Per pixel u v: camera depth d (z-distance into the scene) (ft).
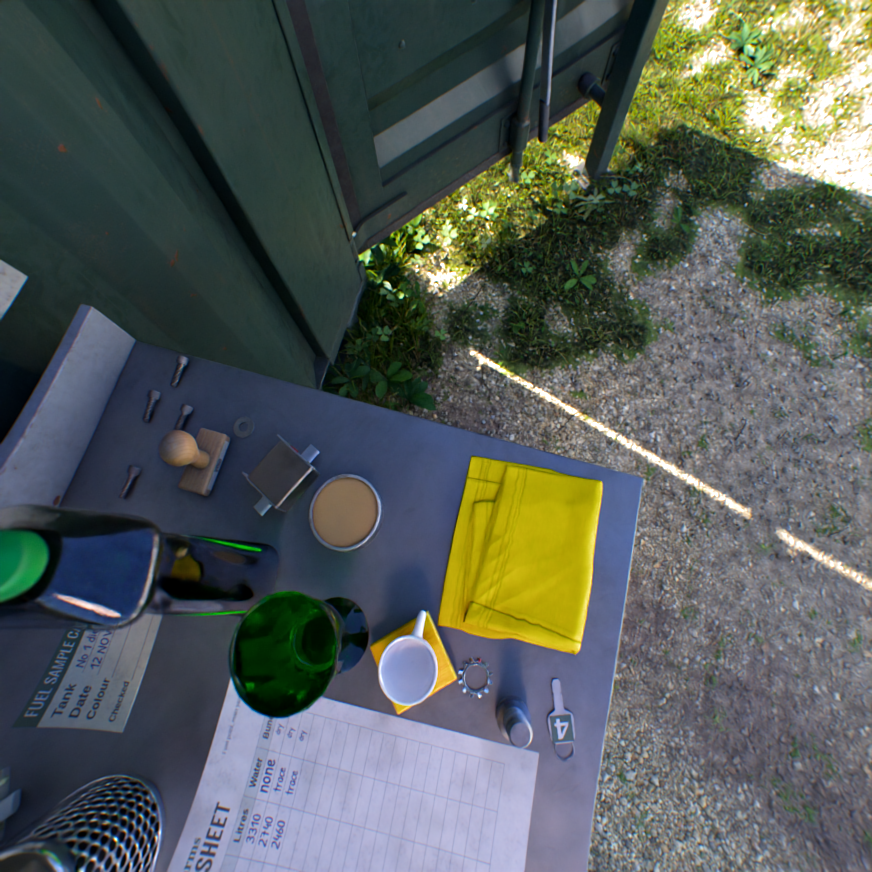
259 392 1.779
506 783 1.446
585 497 1.638
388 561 1.618
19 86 1.593
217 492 1.685
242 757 1.471
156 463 1.714
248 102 2.507
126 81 1.990
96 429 1.749
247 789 1.449
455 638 1.554
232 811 1.437
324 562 1.619
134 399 1.777
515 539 1.604
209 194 2.562
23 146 1.641
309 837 1.417
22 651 1.563
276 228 3.059
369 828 1.420
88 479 1.701
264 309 3.224
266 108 2.665
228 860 1.410
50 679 1.537
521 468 1.679
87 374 1.659
